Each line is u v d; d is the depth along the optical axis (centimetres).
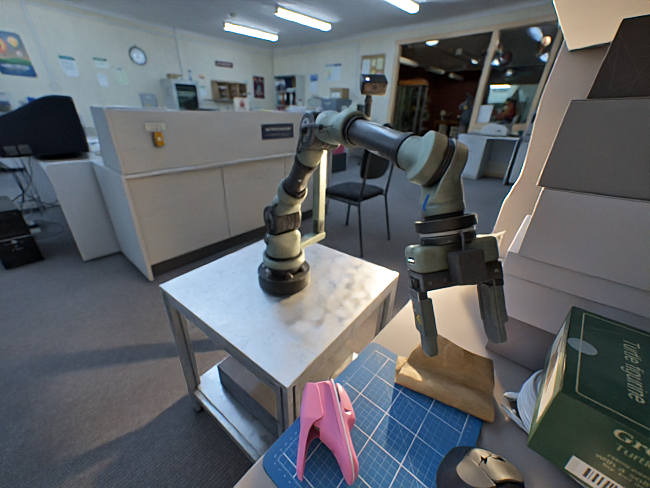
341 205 354.0
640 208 35.1
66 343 142.6
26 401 115.9
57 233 258.8
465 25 495.0
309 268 89.3
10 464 96.8
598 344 32.7
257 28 595.5
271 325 72.0
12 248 200.1
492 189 447.4
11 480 93.0
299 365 61.0
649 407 26.2
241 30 577.6
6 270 202.3
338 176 502.2
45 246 236.3
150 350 139.2
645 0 39.9
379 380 49.7
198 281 89.0
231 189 221.0
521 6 443.6
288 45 749.4
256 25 574.0
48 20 482.8
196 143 188.7
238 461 96.9
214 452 99.2
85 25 514.5
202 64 675.9
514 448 40.8
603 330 34.9
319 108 277.6
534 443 30.4
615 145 35.1
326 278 92.5
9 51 462.7
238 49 728.9
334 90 665.7
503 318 32.7
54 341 143.7
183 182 190.6
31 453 99.5
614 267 38.3
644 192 34.9
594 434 26.3
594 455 26.9
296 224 81.0
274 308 78.1
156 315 162.4
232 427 93.6
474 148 486.0
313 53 716.5
